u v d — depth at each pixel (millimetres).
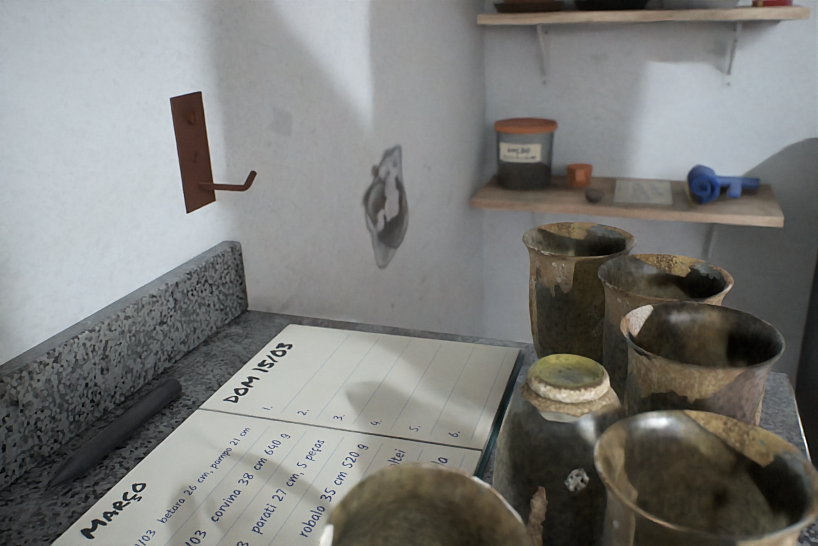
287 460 472
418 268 1280
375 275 1090
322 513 423
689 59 1454
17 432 472
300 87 822
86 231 538
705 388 357
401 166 1153
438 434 494
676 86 1479
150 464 473
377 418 515
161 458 479
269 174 776
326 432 501
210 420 520
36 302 500
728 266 1569
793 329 1571
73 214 525
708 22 1420
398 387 555
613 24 1477
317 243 898
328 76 885
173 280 611
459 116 1437
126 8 556
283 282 826
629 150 1552
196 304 642
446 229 1422
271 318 703
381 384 560
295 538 404
